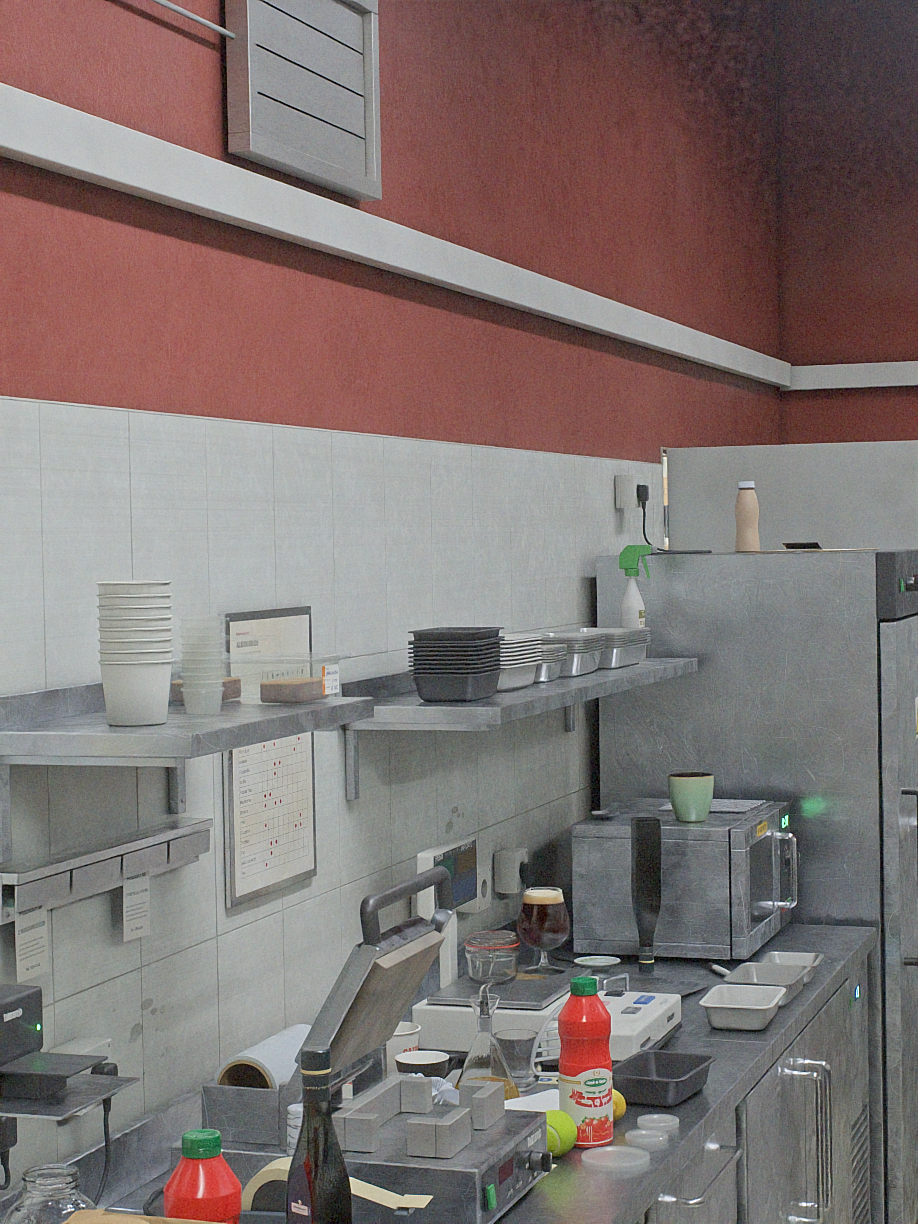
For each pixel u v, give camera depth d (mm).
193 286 3385
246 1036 3528
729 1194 3680
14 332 2889
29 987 2537
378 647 4082
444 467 4428
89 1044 2966
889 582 5107
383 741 4101
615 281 5685
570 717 5198
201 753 2692
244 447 3538
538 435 5049
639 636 4887
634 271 5865
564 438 5244
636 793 5323
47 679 2947
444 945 3975
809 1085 4296
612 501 5615
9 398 2865
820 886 5185
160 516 3260
